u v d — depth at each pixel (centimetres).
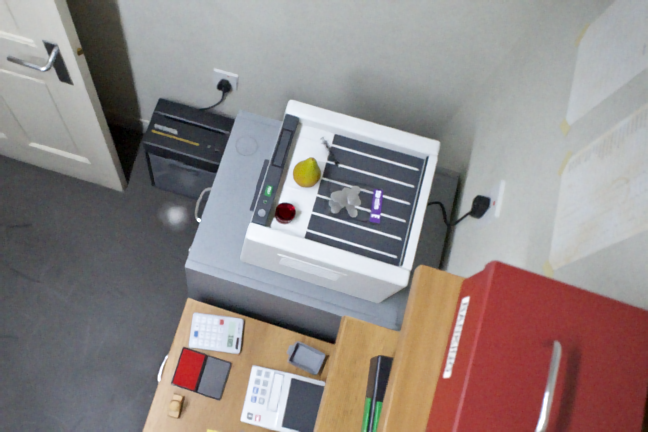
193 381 160.6
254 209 132.7
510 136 129.5
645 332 63.0
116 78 226.5
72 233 251.7
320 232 129.4
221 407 160.0
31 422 230.1
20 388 233.7
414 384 70.1
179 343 164.9
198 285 162.7
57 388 233.6
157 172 238.7
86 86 173.5
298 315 158.0
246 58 187.2
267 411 155.8
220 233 148.8
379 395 103.8
